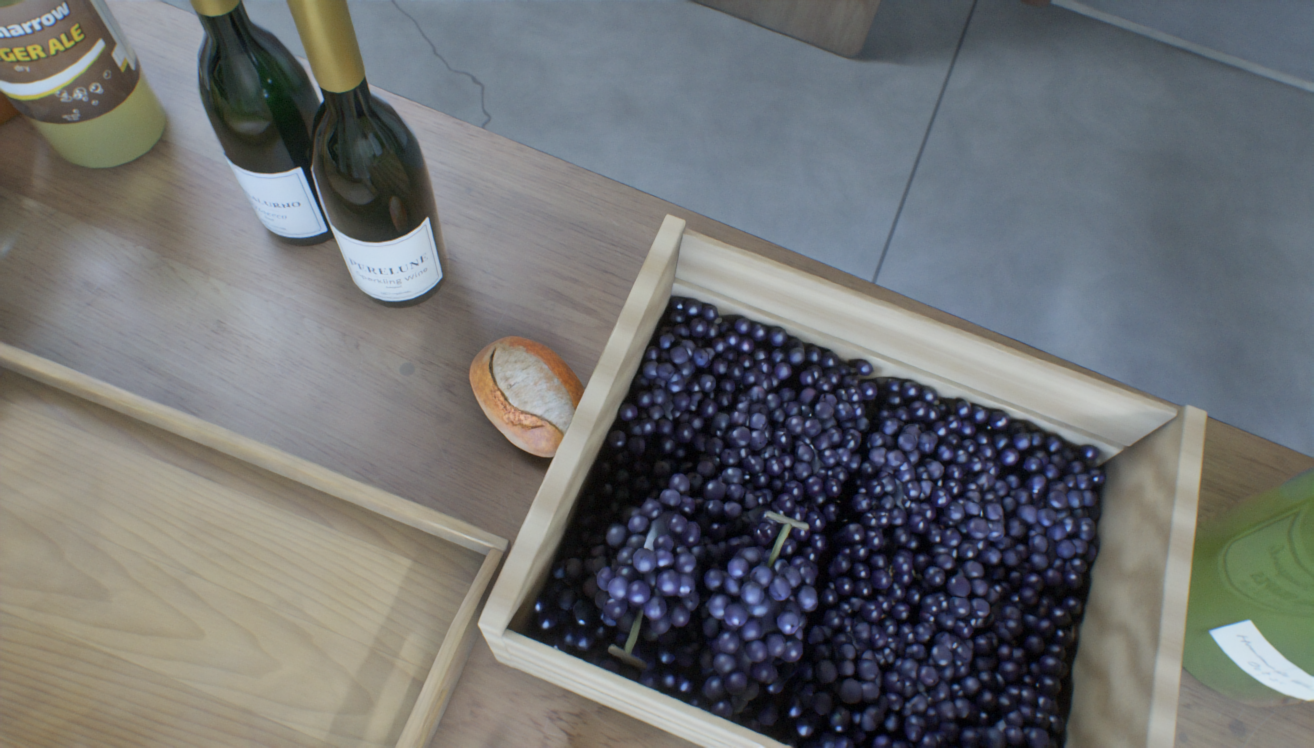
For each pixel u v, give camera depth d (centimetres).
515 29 194.3
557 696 66.0
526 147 87.7
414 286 76.1
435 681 60.0
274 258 80.2
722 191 179.5
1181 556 58.5
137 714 62.6
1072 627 67.8
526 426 71.3
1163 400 80.8
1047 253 179.1
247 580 67.1
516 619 57.5
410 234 70.0
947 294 173.0
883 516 66.5
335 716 63.5
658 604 57.6
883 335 69.3
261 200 74.8
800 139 186.9
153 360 75.1
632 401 72.5
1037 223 182.2
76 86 74.3
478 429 74.6
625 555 58.3
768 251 84.6
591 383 60.7
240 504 69.5
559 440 71.7
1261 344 173.5
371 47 189.0
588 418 59.5
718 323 74.8
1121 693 57.9
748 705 61.2
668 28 197.9
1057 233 181.5
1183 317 174.9
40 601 65.4
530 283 81.1
